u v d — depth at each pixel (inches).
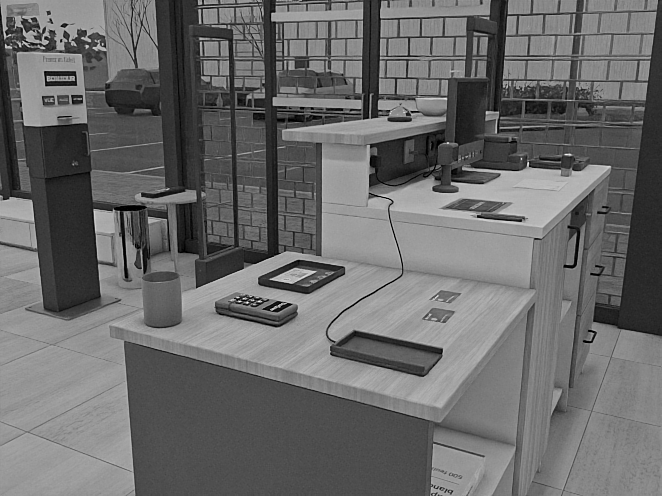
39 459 89.66
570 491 83.86
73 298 145.70
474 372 48.65
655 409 104.64
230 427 51.72
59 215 139.65
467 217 68.26
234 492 53.09
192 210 193.14
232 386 50.68
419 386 45.30
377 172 84.85
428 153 102.05
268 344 52.03
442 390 44.76
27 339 129.46
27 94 132.31
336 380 46.08
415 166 99.20
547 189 85.08
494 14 135.45
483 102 95.56
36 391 108.58
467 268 68.92
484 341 53.01
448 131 86.18
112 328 55.73
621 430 98.36
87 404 104.52
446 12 140.42
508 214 69.91
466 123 89.98
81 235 145.40
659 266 131.47
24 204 211.29
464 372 47.48
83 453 91.27
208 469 53.93
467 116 89.97
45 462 88.98
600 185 99.62
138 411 56.46
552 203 76.09
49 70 132.60
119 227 156.14
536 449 78.82
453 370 47.79
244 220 234.48
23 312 143.82
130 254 157.42
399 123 86.23
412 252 71.51
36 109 132.02
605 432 97.77
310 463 48.66
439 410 42.59
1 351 123.84
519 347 68.11
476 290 65.47
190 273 172.65
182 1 178.61
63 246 141.57
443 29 151.21
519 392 69.18
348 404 45.88
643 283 133.58
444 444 66.96
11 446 92.68
